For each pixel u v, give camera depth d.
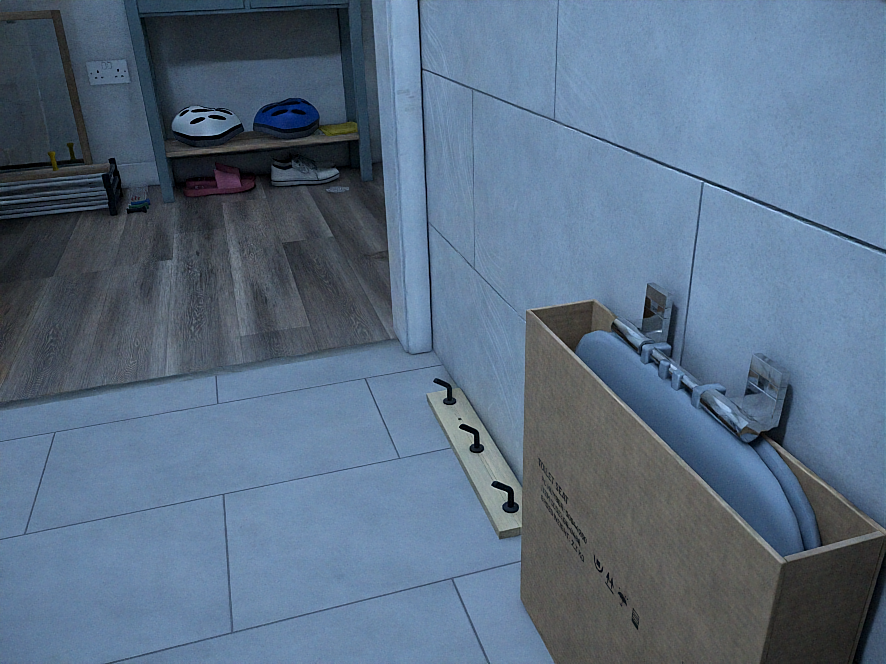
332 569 1.067
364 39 3.079
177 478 1.273
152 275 2.145
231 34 2.941
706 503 0.535
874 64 0.454
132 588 1.046
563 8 0.827
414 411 1.440
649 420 0.669
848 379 0.513
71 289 2.069
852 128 0.477
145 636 0.969
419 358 1.635
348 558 1.086
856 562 0.487
